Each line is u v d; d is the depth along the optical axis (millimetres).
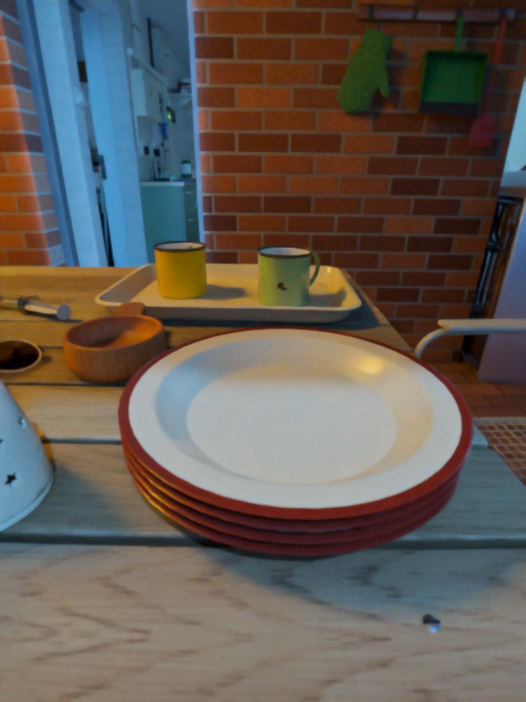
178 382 301
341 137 1656
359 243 1847
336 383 327
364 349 342
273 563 205
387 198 1760
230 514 181
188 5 1654
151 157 3382
